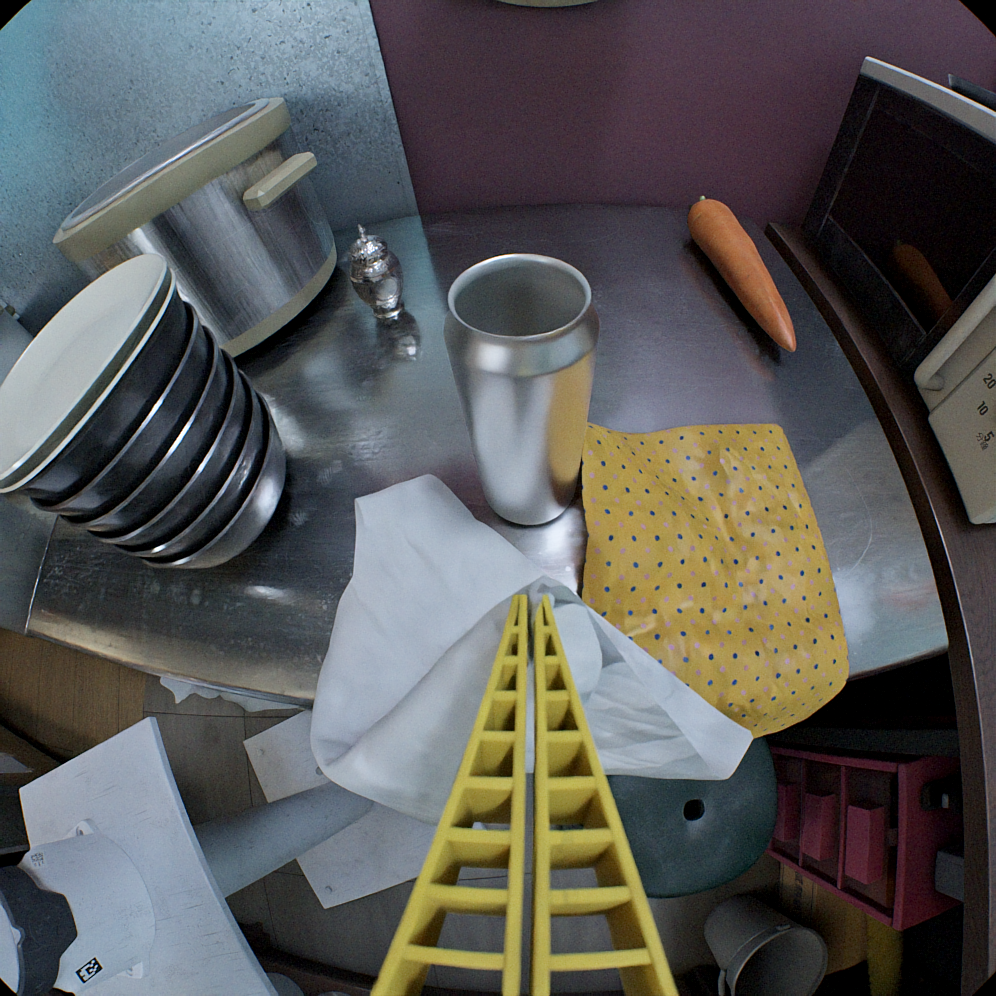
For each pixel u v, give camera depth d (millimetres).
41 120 229
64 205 350
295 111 341
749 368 334
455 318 155
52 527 342
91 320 174
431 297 408
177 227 239
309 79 307
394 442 331
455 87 339
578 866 65
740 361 339
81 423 123
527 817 828
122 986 168
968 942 105
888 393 312
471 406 183
